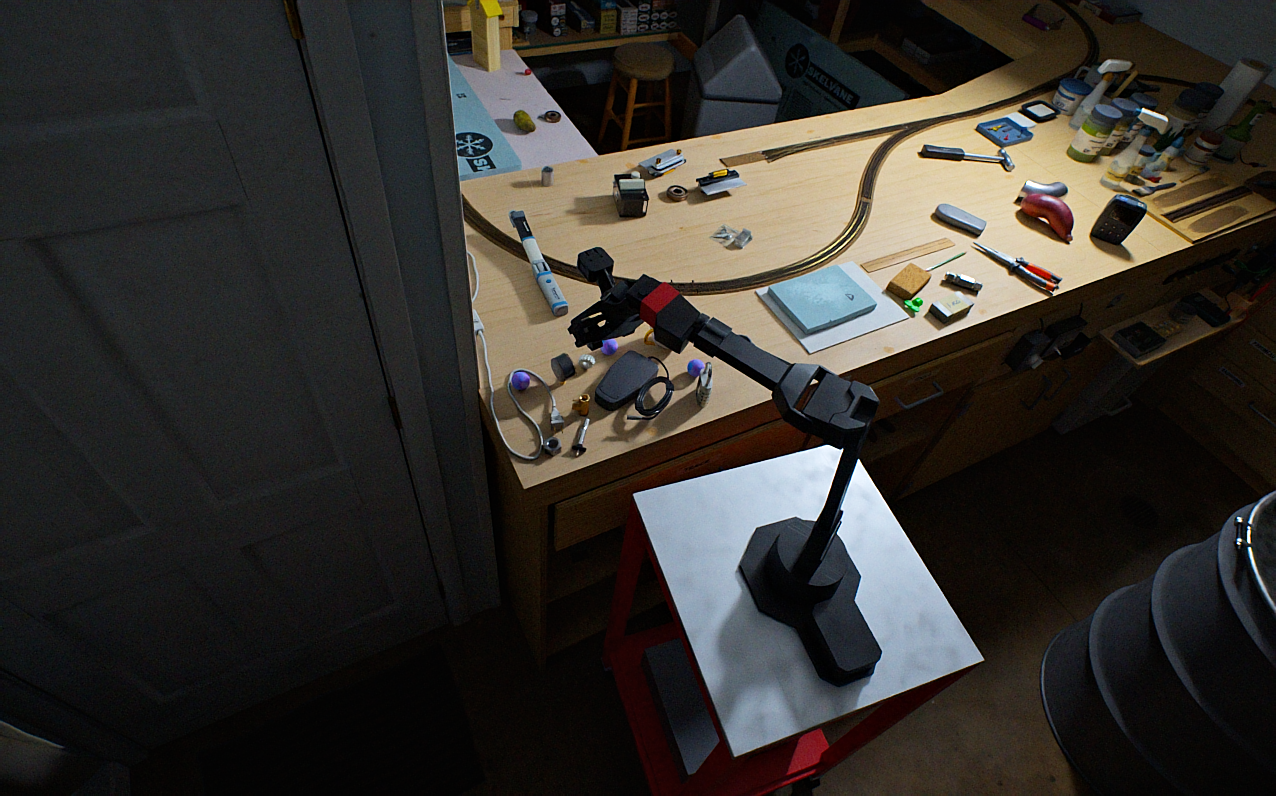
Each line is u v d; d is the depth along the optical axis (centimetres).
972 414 212.5
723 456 148.8
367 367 119.4
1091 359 231.1
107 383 98.4
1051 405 250.6
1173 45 299.6
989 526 254.8
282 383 113.8
